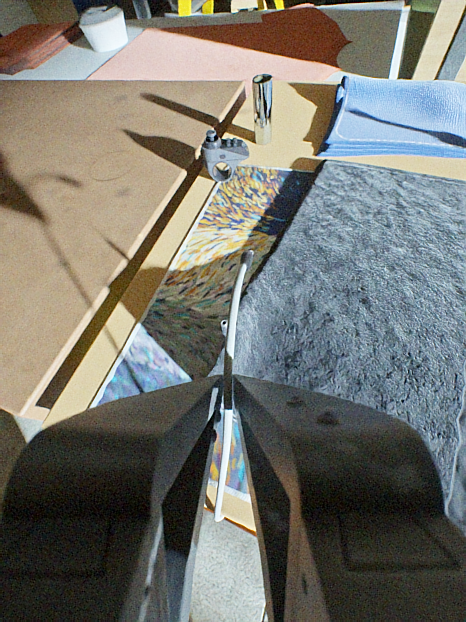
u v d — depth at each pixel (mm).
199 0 1810
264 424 54
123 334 226
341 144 306
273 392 68
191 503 66
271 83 283
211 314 223
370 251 224
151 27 947
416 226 231
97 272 265
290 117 358
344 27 730
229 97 408
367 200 253
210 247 260
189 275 247
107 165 358
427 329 186
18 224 320
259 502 66
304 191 273
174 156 348
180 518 63
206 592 803
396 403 166
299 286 216
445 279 203
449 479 144
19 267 283
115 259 271
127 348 218
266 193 288
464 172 268
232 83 429
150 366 208
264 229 263
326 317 200
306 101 373
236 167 318
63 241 295
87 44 946
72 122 435
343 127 318
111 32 848
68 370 236
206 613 781
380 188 258
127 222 296
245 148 278
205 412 72
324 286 213
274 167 308
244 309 197
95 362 217
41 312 250
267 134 324
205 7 1979
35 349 230
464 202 237
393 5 761
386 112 325
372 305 200
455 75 507
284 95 389
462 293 195
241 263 131
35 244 298
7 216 331
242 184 301
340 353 185
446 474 146
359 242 230
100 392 203
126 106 438
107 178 343
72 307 248
